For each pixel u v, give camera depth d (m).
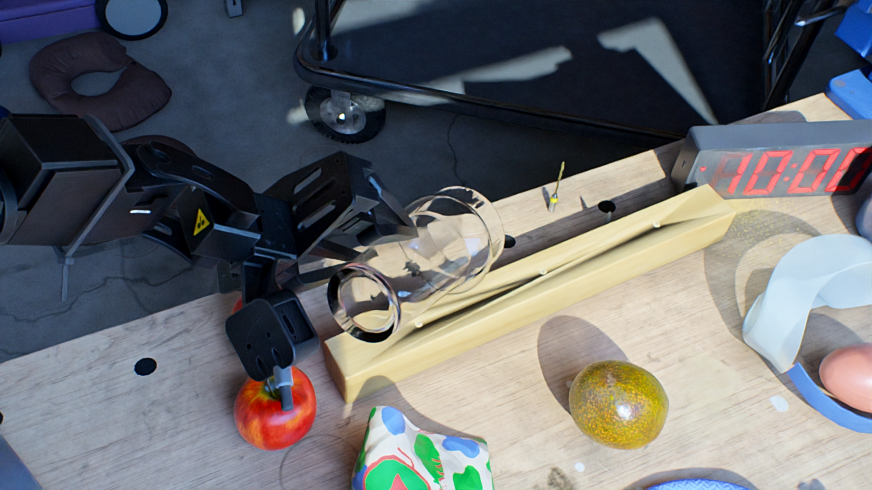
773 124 0.881
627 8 2.122
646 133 1.856
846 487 0.721
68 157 0.434
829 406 0.732
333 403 0.742
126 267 1.916
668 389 0.768
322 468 0.704
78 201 0.457
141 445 0.710
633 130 1.857
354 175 0.559
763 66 1.904
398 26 2.035
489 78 1.935
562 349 0.789
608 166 0.941
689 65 1.995
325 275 0.656
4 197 0.426
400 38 2.008
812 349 0.804
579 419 0.689
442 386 0.758
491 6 2.102
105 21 2.317
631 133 1.862
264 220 0.570
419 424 0.733
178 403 0.735
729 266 0.861
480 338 0.775
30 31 2.293
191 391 0.743
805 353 0.801
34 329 1.806
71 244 0.480
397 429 0.661
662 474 0.717
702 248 0.874
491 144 2.224
